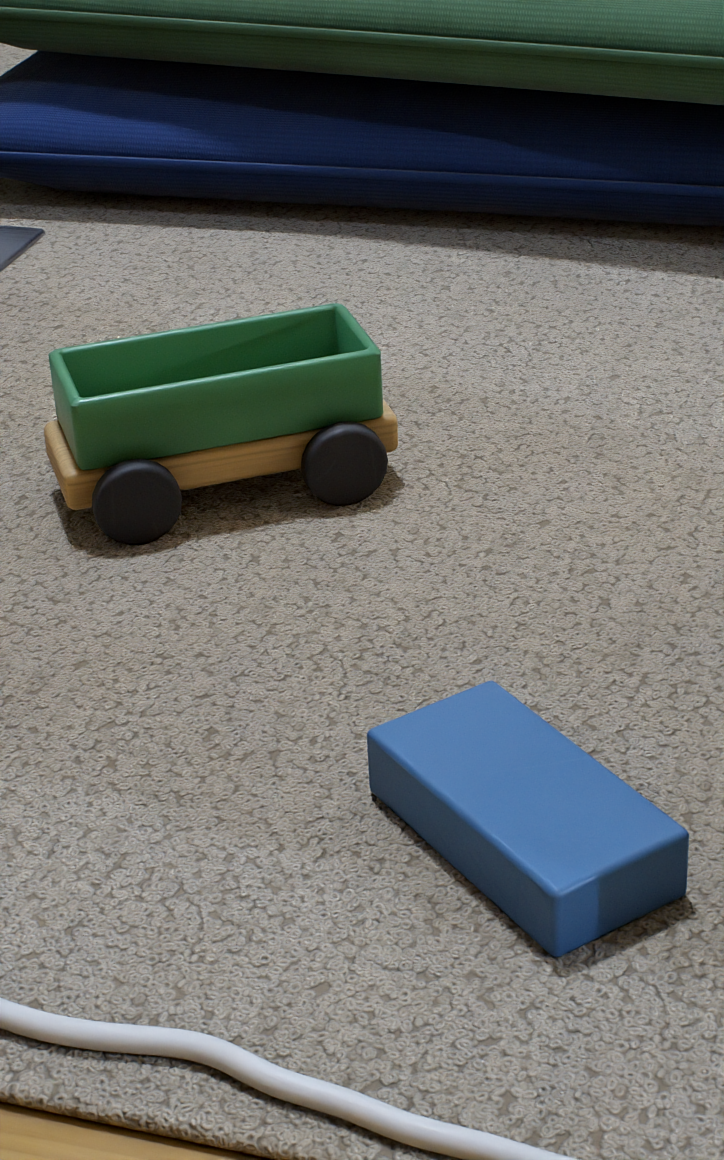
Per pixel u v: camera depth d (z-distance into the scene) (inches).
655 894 18.39
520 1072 16.86
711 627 22.69
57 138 34.45
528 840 18.27
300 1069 17.00
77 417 24.14
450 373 28.80
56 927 18.71
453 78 32.53
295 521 25.23
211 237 33.85
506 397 28.05
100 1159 16.49
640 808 18.61
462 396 28.13
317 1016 17.54
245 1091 16.80
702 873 18.99
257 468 25.26
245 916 18.73
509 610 23.19
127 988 17.96
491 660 22.30
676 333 29.66
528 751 19.46
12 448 27.34
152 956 18.31
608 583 23.61
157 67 35.02
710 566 23.85
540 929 18.03
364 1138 16.30
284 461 25.34
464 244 33.09
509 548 24.42
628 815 18.53
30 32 34.58
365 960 18.14
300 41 32.64
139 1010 17.70
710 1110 16.40
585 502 25.33
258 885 19.12
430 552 24.42
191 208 35.10
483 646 22.55
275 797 20.30
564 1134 16.24
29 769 20.90
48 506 25.86
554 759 19.33
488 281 31.68
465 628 22.90
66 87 34.87
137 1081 16.96
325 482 25.23
